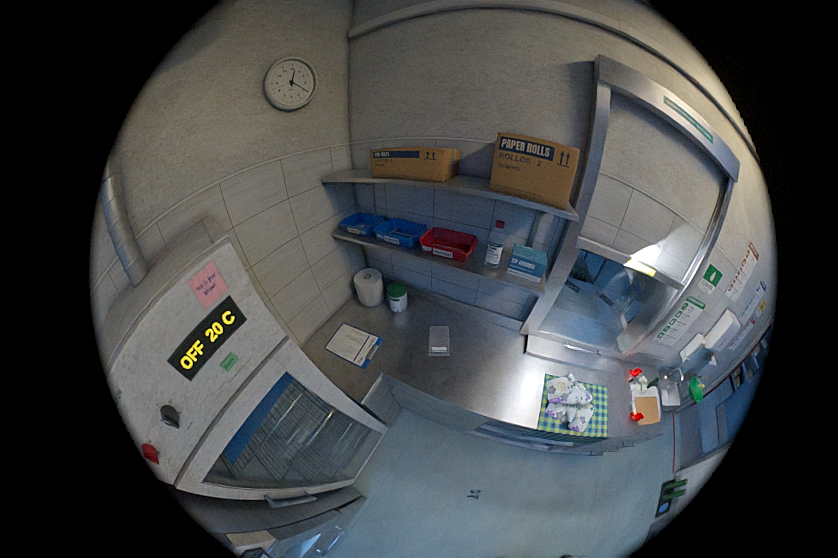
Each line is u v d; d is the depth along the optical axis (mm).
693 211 294
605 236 639
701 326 398
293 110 520
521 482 876
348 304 1306
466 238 927
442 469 1053
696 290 395
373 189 1036
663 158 308
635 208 500
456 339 1122
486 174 752
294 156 647
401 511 712
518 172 514
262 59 231
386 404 1119
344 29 406
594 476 684
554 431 634
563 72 354
